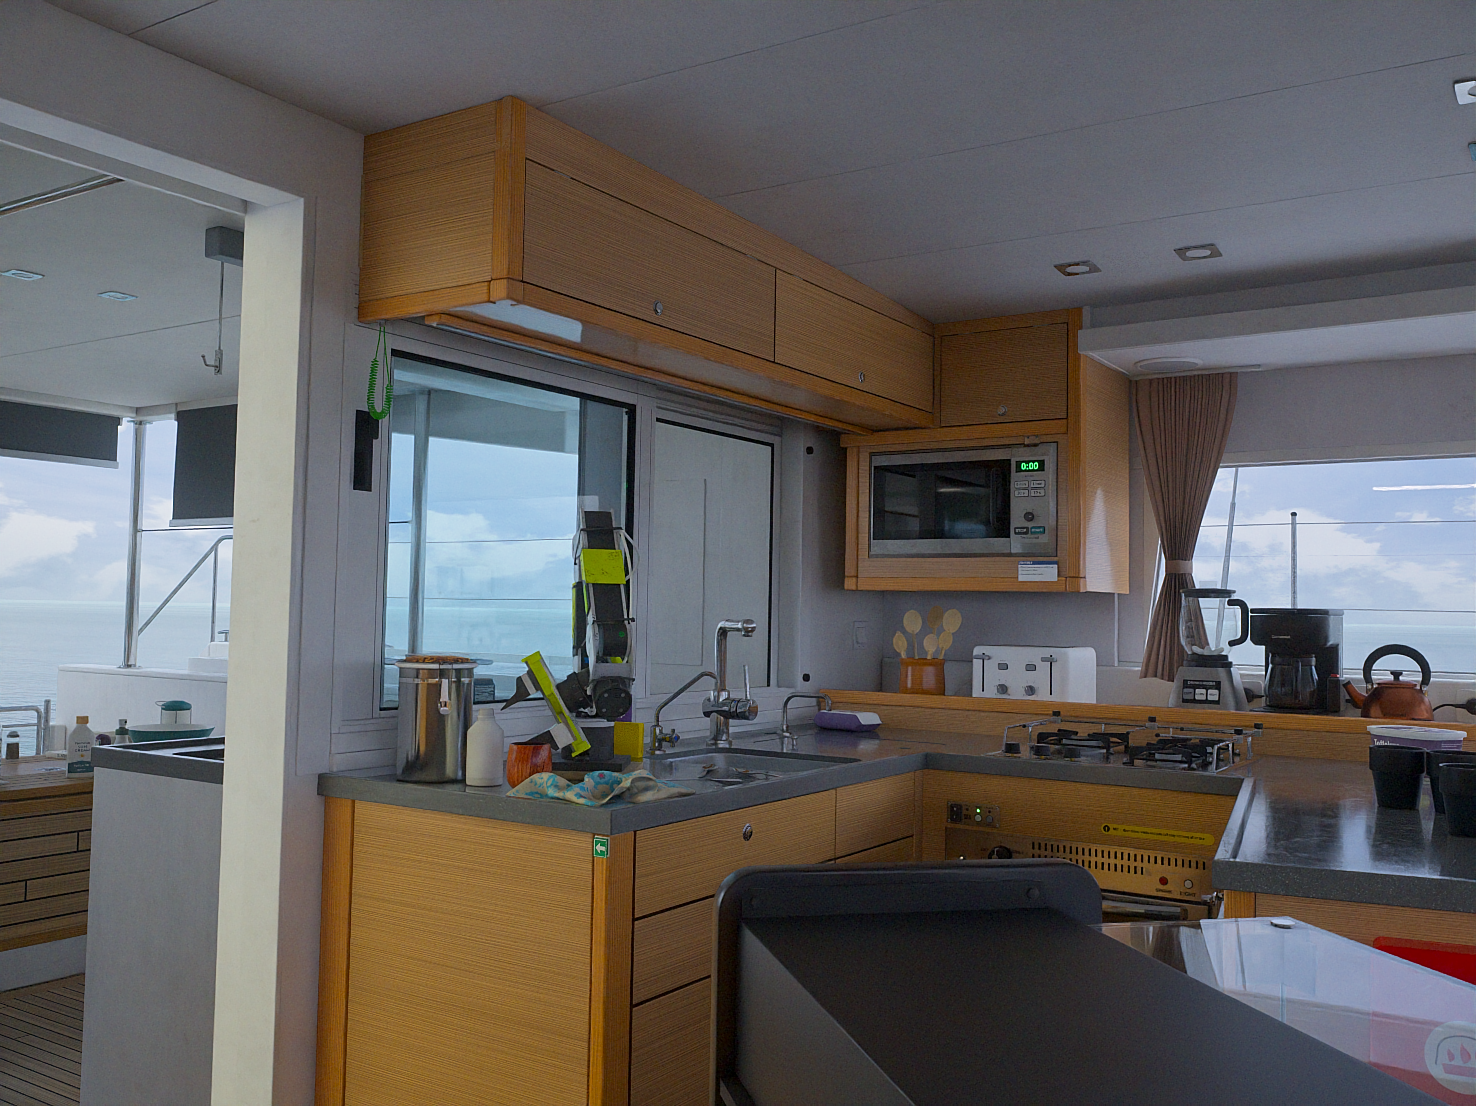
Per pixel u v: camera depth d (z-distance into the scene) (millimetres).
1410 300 2764
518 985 1935
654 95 2078
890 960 969
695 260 2514
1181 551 3378
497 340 2324
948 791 2682
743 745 2915
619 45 1904
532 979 1921
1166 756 2611
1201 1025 827
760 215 2645
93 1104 2513
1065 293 3106
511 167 2084
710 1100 1103
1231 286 2994
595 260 2261
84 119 1854
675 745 2888
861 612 3806
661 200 2424
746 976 1058
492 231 2102
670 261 2445
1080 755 2667
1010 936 1049
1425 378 3180
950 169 2357
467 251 2129
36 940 3286
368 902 2120
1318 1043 796
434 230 2174
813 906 1110
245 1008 2140
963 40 1856
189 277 3647
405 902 2073
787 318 2798
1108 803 2502
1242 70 1923
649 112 2147
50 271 3608
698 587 3769
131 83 1921
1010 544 3267
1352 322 2827
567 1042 1879
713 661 3735
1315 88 1975
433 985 2030
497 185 2096
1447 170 2275
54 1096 3210
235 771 2225
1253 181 2361
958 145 2245
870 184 2447
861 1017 831
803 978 918
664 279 2429
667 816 1948
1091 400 3267
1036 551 3228
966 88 2016
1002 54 1896
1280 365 3316
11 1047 3555
